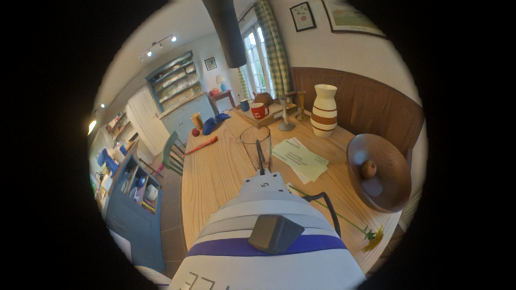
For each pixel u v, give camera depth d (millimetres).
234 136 626
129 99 1285
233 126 726
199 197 363
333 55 569
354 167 268
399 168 147
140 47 447
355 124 709
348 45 381
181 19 518
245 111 850
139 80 1266
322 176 323
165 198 1250
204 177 438
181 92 2124
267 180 154
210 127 762
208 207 327
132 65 662
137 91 1359
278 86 1334
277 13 608
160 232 796
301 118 596
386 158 215
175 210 1079
